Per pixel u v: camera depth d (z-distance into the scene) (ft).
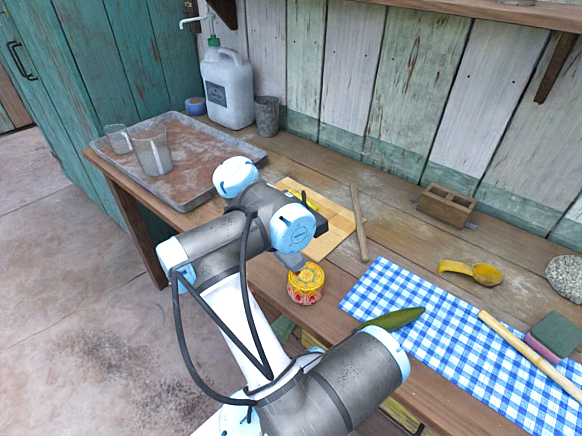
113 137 3.832
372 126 3.340
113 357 4.640
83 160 5.345
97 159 3.622
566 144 2.331
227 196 1.440
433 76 2.702
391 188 3.239
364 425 3.365
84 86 3.662
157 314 5.172
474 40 2.381
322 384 1.089
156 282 5.340
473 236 2.736
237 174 1.404
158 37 4.036
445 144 2.932
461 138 2.811
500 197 2.846
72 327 4.984
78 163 5.650
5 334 4.879
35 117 6.151
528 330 2.087
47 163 8.502
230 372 4.499
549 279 2.352
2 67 8.821
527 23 1.692
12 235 6.482
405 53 2.755
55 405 4.150
